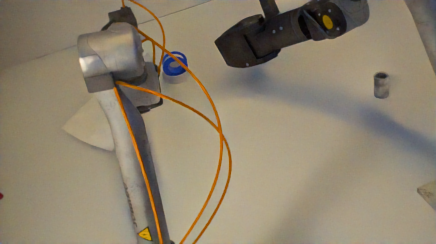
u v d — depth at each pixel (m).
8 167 1.546
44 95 1.728
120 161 1.031
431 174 1.390
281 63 1.716
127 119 0.984
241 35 1.520
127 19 1.394
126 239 1.354
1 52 1.809
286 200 1.382
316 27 1.425
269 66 1.712
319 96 1.607
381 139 1.480
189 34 1.856
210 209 1.387
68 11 1.823
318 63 1.699
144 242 1.066
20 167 1.542
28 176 1.518
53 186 1.486
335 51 1.727
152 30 1.890
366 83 1.622
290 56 1.733
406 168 1.410
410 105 1.549
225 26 1.865
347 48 1.731
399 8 1.835
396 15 1.813
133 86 0.988
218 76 1.706
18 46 1.819
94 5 1.843
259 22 1.502
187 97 1.659
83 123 1.584
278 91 1.637
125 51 0.966
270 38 1.495
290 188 1.405
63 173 1.512
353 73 1.655
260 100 1.620
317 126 1.532
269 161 1.468
